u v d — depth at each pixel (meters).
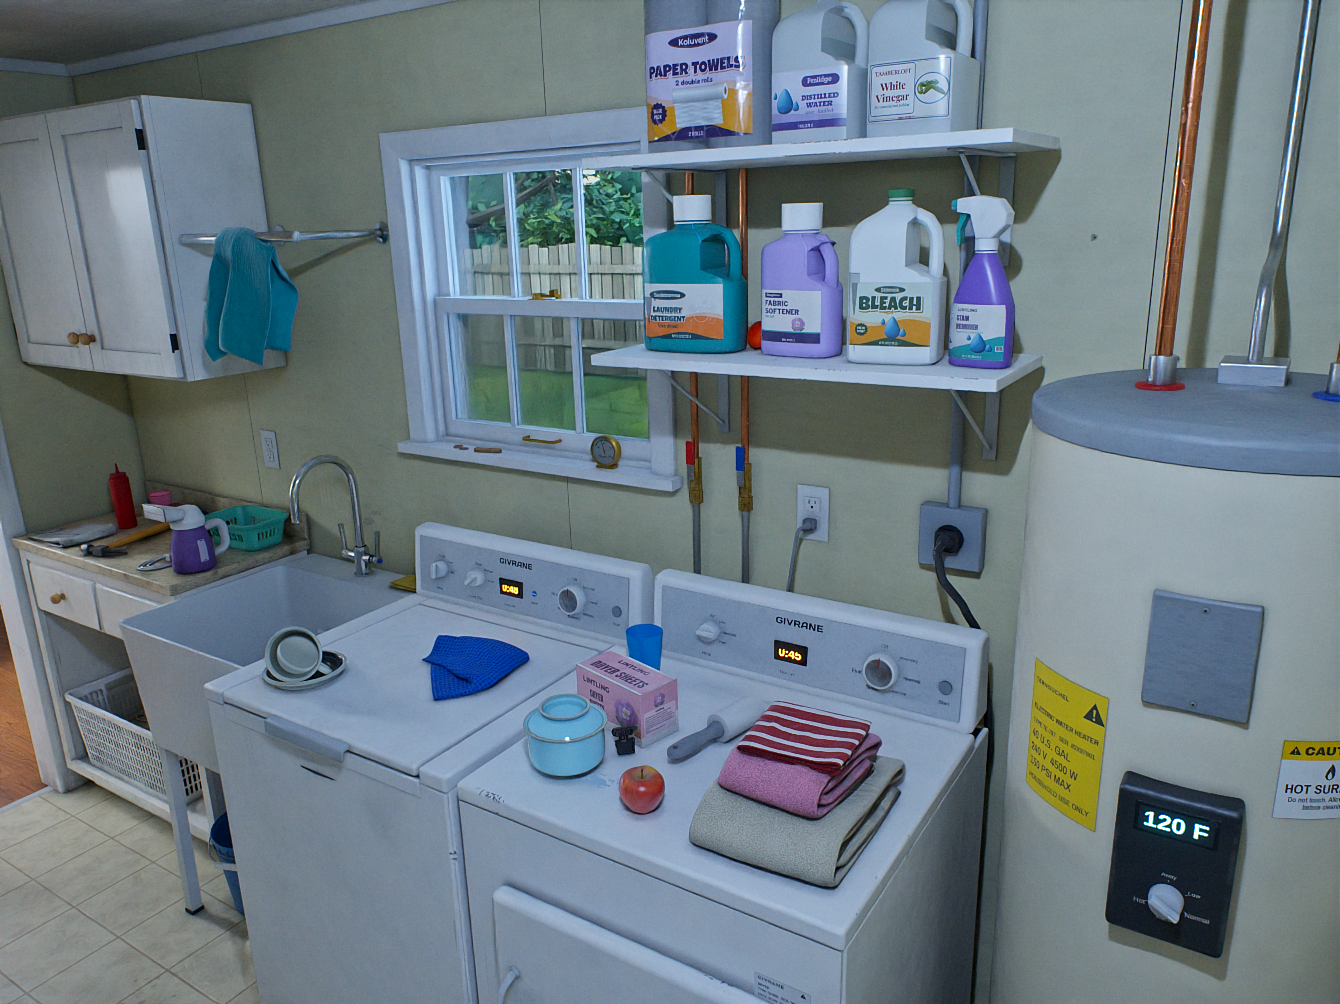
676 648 2.035
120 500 3.082
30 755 3.548
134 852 2.975
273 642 1.962
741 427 2.005
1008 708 1.879
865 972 1.353
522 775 1.633
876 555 1.951
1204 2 1.166
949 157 1.688
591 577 2.131
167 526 3.073
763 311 1.709
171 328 2.534
